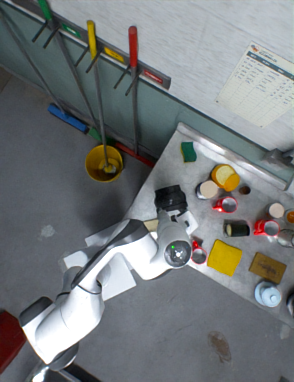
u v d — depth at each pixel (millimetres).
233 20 511
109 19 732
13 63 1839
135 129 1421
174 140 1197
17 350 1820
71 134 2128
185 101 936
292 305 1068
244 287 1145
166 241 543
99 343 2007
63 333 544
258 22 485
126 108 1377
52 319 561
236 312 2007
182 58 713
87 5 728
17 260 2062
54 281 2046
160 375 1983
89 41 842
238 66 619
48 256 2061
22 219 2085
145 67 844
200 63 690
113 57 902
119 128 1887
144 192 1182
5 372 2003
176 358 1990
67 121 2035
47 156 2118
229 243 1159
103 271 1224
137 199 1180
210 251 1158
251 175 1179
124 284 1325
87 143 2121
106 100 1441
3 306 2039
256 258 1139
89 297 560
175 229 582
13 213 2090
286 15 444
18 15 1044
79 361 2000
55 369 622
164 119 1218
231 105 791
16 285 2049
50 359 613
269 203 1169
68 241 2067
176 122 1170
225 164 1133
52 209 2087
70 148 2120
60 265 2054
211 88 770
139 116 1381
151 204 1177
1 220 2087
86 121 2134
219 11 510
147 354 1995
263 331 1994
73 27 862
